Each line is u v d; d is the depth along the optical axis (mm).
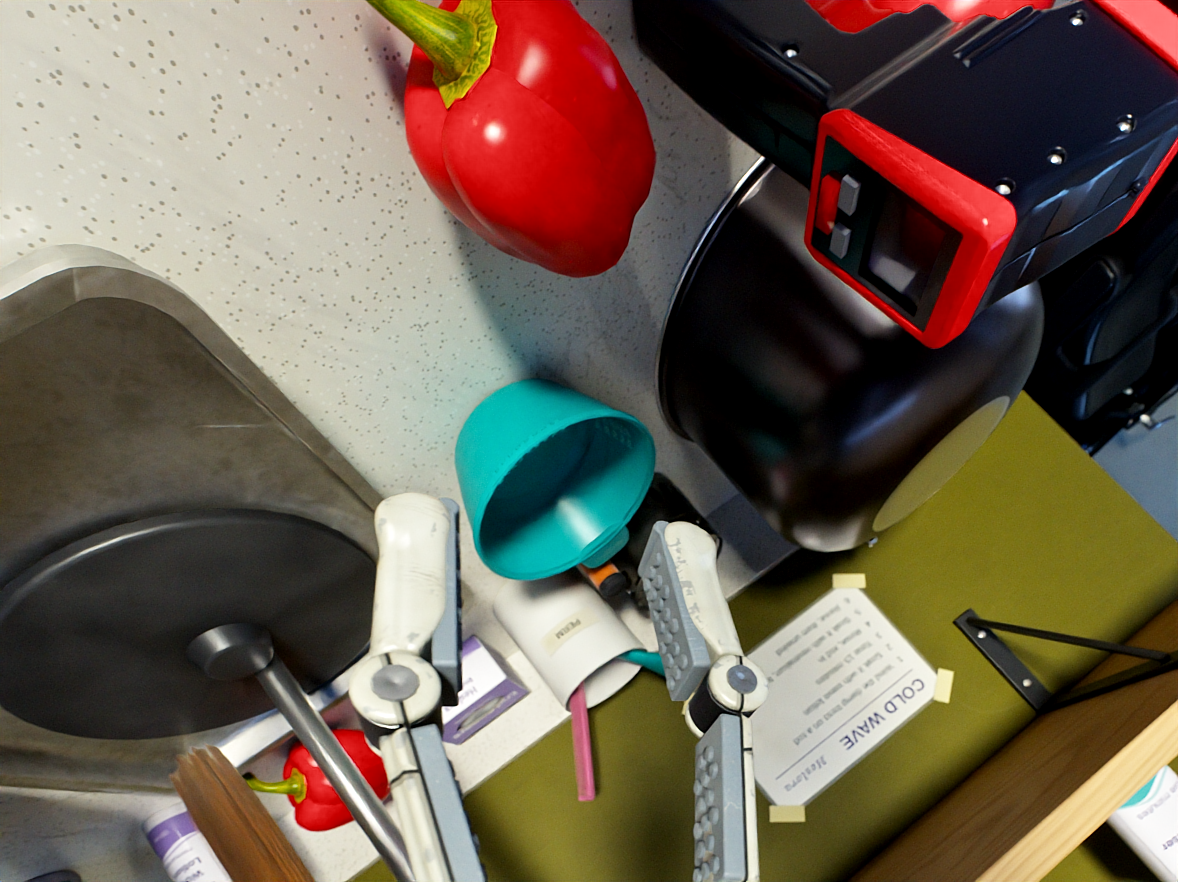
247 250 210
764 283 330
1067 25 188
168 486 253
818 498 370
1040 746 511
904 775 602
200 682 334
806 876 580
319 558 321
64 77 157
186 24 163
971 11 255
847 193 196
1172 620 571
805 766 598
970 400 338
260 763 470
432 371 294
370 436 300
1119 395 2744
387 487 333
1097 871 587
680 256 336
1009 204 177
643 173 215
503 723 587
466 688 512
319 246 223
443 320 277
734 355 352
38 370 197
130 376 214
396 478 332
